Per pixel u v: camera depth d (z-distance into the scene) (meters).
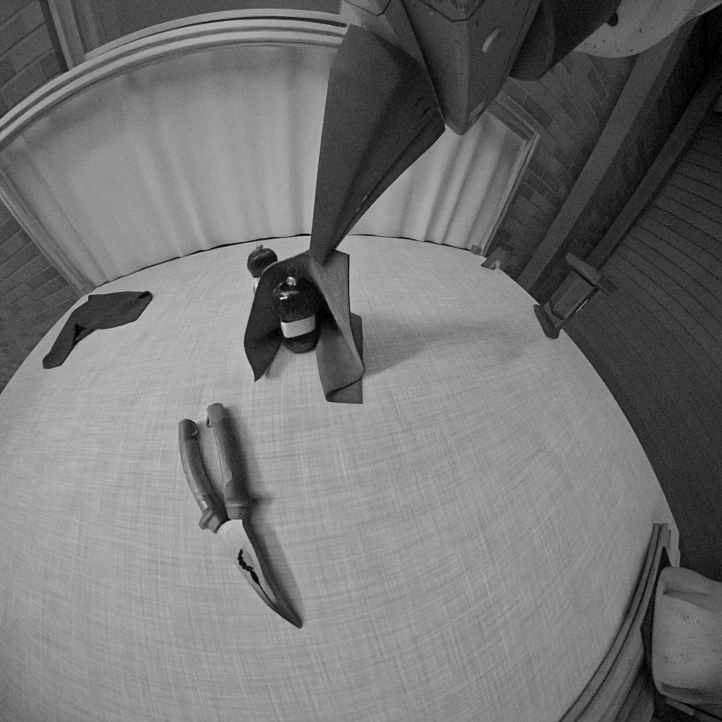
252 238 0.482
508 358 0.283
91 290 0.260
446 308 0.344
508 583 0.083
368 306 0.309
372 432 0.183
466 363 0.260
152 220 0.280
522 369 0.272
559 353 0.333
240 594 0.067
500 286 0.499
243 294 0.296
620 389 0.792
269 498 0.128
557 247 0.623
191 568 0.067
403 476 0.158
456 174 0.436
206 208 0.348
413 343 0.269
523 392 0.240
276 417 0.177
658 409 0.462
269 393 0.192
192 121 0.149
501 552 0.106
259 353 0.194
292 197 0.417
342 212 0.071
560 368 0.297
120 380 0.148
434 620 0.069
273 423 0.172
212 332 0.232
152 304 0.255
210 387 0.181
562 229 0.560
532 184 0.491
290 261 0.140
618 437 0.194
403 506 0.139
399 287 0.365
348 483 0.149
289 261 0.140
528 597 0.068
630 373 0.707
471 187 0.480
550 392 0.248
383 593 0.087
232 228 0.431
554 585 0.069
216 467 0.132
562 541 0.100
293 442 0.164
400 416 0.197
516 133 0.271
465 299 0.384
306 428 0.175
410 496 0.146
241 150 0.260
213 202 0.346
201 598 0.053
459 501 0.143
